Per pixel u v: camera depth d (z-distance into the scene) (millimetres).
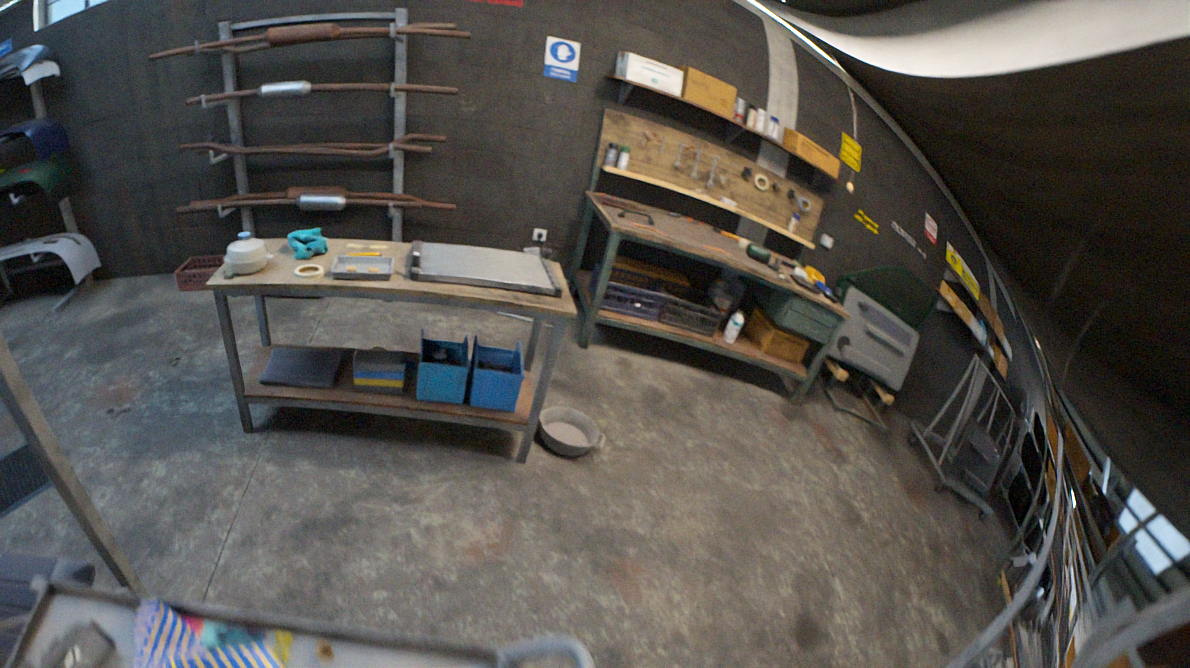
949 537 2068
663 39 1432
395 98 2253
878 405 2660
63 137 2348
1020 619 570
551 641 719
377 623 1822
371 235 3166
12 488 2246
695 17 1103
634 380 2684
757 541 2016
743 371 2860
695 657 1710
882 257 1903
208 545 2025
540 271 1703
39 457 1112
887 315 2110
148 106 2381
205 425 2443
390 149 2253
